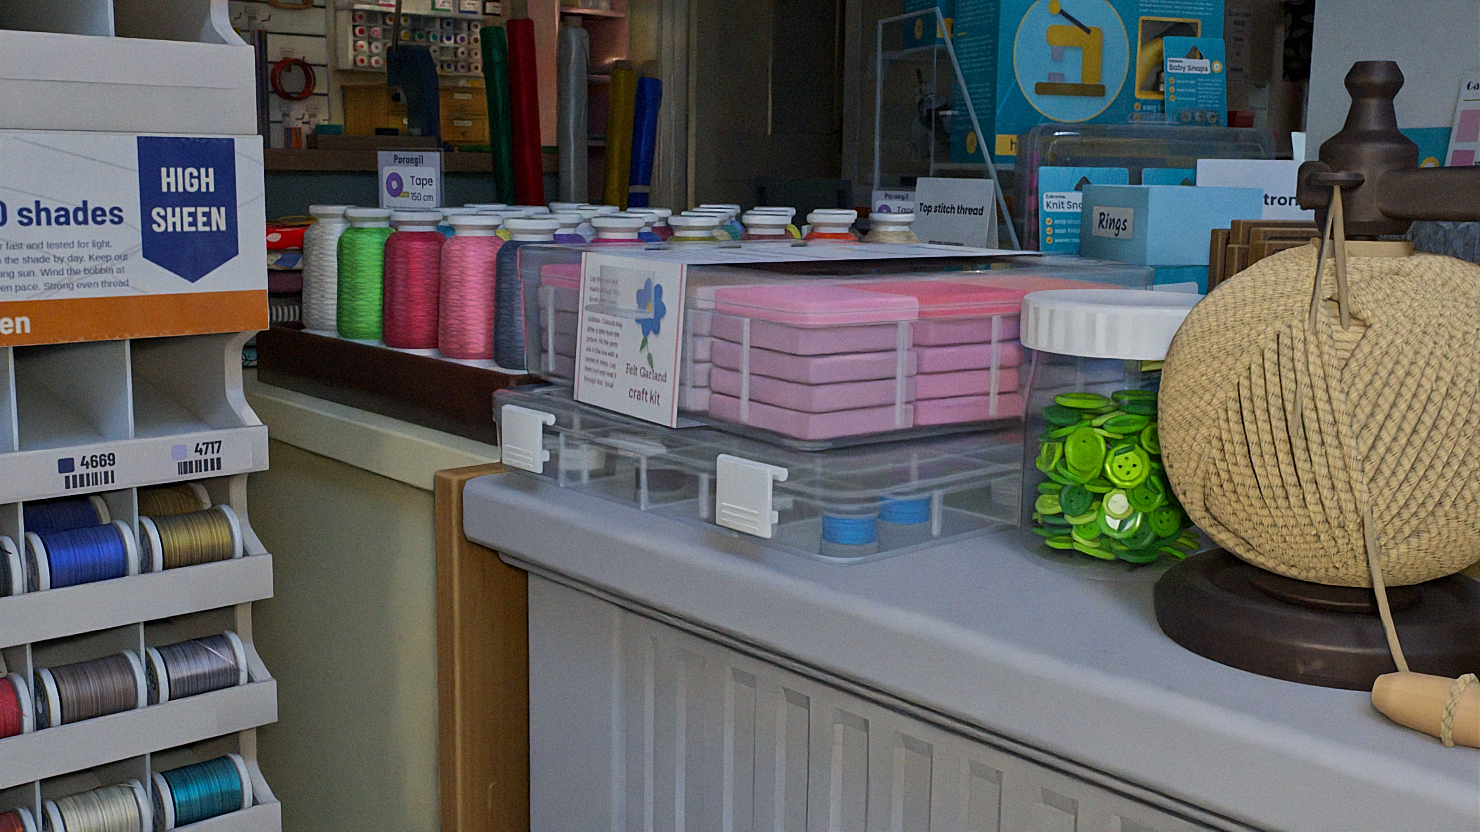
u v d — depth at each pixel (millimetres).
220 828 670
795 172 6199
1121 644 417
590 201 5836
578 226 839
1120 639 422
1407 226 402
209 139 625
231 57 629
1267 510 392
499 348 706
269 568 670
